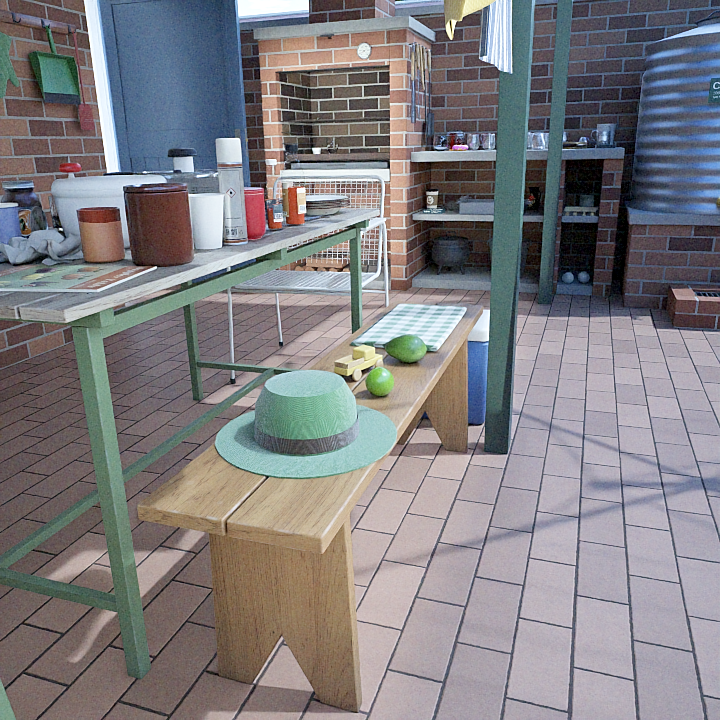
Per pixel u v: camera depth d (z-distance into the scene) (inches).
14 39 117.58
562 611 55.38
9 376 116.86
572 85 173.82
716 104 136.26
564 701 46.49
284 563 43.95
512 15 68.37
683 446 84.48
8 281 44.02
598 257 163.45
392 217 172.11
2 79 113.74
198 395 103.28
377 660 50.58
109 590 59.34
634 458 81.61
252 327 145.07
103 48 178.70
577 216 162.93
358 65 163.33
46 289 41.43
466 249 181.90
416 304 83.32
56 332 132.69
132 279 44.79
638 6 163.87
